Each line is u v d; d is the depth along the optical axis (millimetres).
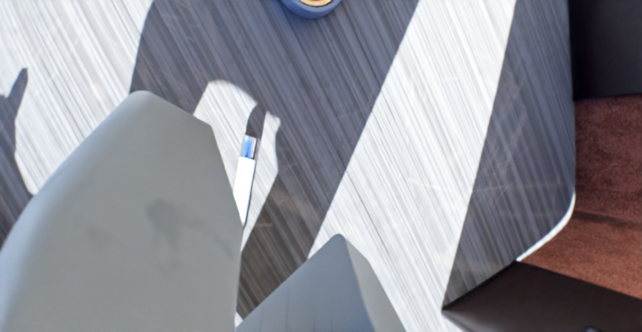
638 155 138
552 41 166
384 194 139
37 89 100
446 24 145
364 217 137
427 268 147
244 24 120
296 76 126
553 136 169
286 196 127
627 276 118
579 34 163
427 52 143
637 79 133
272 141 125
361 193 136
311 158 129
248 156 116
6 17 96
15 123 98
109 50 107
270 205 125
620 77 142
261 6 121
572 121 173
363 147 136
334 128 132
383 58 137
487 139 155
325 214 132
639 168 138
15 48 97
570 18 168
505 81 157
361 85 134
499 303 135
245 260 123
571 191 175
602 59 151
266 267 126
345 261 85
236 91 120
